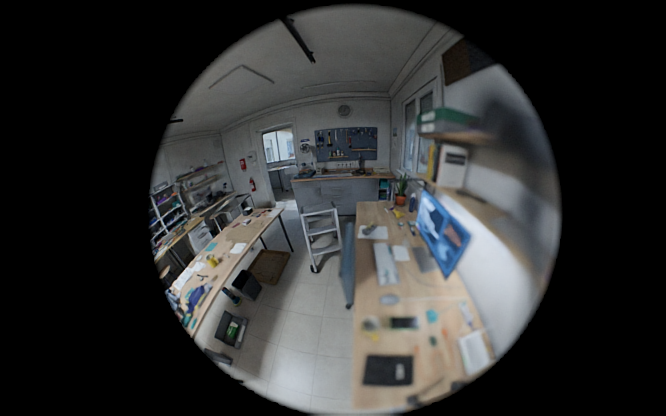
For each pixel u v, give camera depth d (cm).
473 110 8.6
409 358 32.2
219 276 62.2
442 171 63.1
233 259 79.4
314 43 58.3
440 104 74.6
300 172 248.6
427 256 84.4
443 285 63.3
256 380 35.7
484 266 48.4
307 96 195.5
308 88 156.3
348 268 57.3
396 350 37.2
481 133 8.6
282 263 167.4
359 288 68.8
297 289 135.0
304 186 244.6
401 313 53.4
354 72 123.4
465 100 48.4
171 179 103.7
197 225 130.8
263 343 71.4
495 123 6.5
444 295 57.4
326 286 141.4
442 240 62.6
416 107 116.9
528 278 5.7
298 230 241.3
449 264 54.1
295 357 67.3
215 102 90.1
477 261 54.5
